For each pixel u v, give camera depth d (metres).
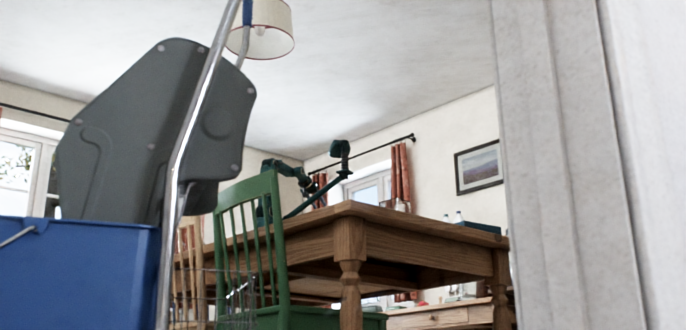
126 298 0.918
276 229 2.126
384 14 4.228
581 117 0.735
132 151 1.012
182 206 1.032
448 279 2.736
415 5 4.134
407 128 5.790
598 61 0.734
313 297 3.108
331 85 5.175
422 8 4.166
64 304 0.891
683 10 0.950
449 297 4.904
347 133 6.106
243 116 1.089
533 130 0.764
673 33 0.899
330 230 2.189
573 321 0.679
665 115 0.807
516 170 0.784
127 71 1.051
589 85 0.736
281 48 3.868
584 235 0.703
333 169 6.430
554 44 0.782
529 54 0.790
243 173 6.288
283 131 6.052
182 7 4.140
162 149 1.027
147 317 0.931
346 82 5.128
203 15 4.227
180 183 1.034
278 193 2.161
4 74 4.972
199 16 4.238
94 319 0.897
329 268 2.607
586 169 0.717
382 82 5.132
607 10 0.746
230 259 2.601
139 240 0.946
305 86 5.189
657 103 0.748
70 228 0.920
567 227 0.706
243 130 1.081
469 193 5.132
